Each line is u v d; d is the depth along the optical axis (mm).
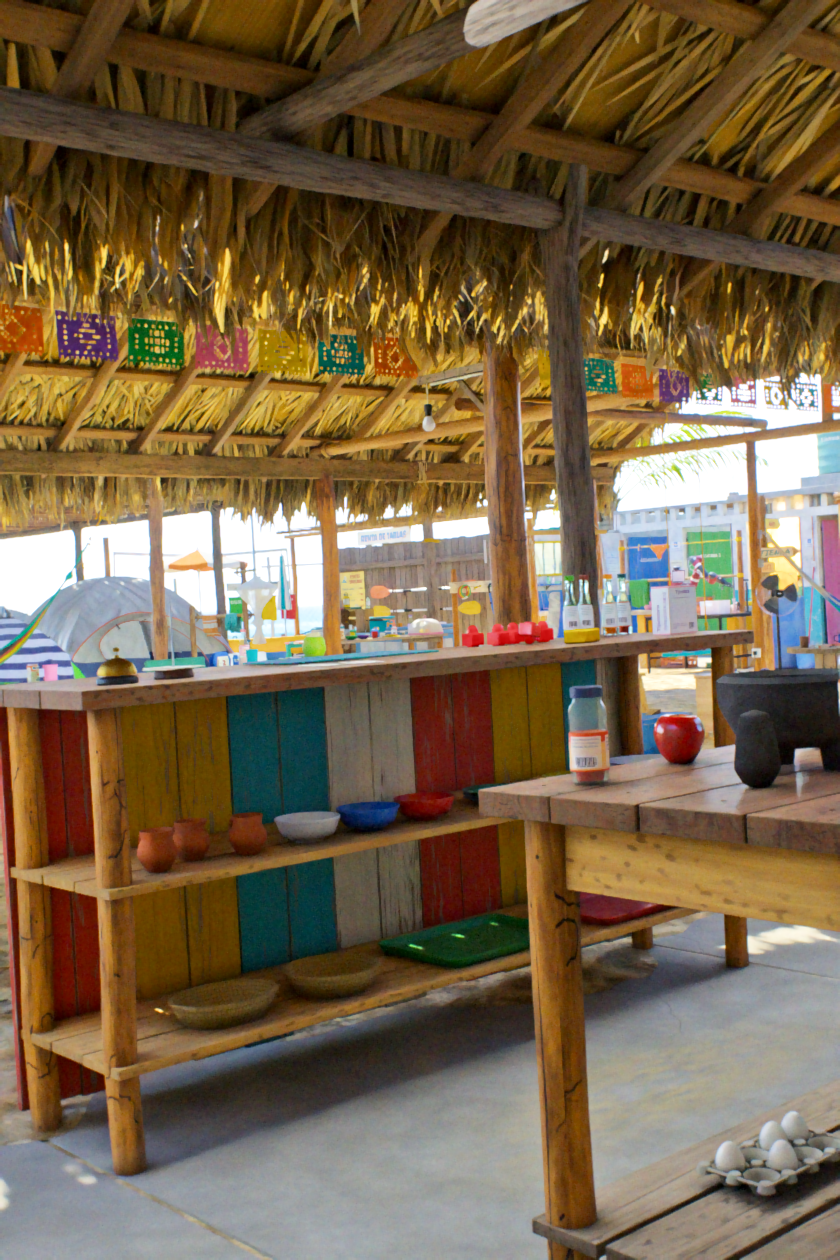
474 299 5570
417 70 3608
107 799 2904
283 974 3580
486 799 1971
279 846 3305
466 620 18953
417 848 3999
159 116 3970
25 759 3173
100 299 4563
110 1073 2917
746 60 4576
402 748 3970
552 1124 1964
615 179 5122
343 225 4592
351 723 3855
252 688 3095
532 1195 2719
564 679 4396
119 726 2924
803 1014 3757
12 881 3220
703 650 13518
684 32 4549
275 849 3267
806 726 1936
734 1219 1953
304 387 12428
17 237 4253
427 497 14860
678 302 5727
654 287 5682
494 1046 3628
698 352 6418
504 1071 3434
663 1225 1946
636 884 1855
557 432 4784
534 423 14794
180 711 3511
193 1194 2809
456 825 3500
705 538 22699
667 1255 1859
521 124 4377
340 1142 3038
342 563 20839
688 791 1855
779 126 5171
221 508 19143
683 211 5440
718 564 22859
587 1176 1963
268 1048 3711
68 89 3612
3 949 5008
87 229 4123
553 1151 1963
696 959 4364
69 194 3902
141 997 3427
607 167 4892
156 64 3750
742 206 5480
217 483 13220
